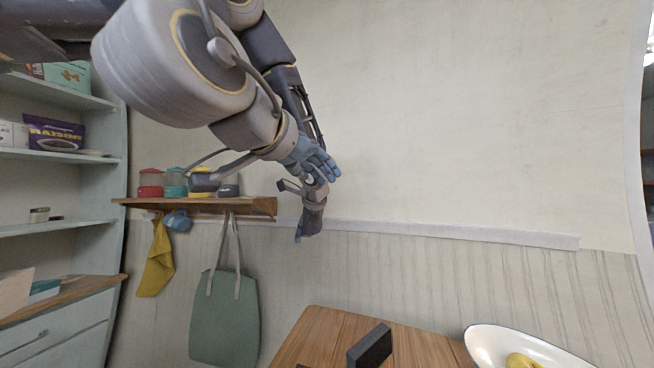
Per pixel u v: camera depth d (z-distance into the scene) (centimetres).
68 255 118.0
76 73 105.1
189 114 15.0
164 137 111.5
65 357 99.0
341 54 81.4
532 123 62.4
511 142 63.4
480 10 67.7
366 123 77.2
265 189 90.9
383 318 73.0
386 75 75.5
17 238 107.1
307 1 86.9
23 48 24.1
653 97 273.6
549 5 63.2
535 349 55.7
